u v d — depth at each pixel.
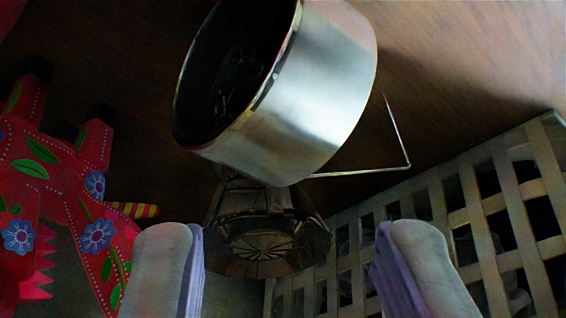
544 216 0.308
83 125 0.256
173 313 0.080
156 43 0.231
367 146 0.303
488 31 0.231
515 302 0.304
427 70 0.251
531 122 0.282
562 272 0.367
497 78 0.257
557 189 0.252
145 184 0.332
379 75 0.253
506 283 0.297
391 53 0.240
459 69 0.251
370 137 0.296
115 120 0.267
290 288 0.368
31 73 0.227
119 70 0.245
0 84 0.245
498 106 0.276
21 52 0.233
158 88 0.256
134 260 0.092
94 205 0.220
